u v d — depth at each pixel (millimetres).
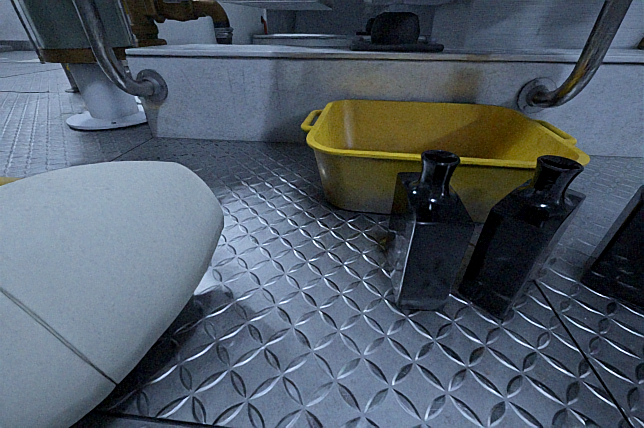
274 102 658
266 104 662
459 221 233
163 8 891
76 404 165
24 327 141
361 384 235
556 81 575
